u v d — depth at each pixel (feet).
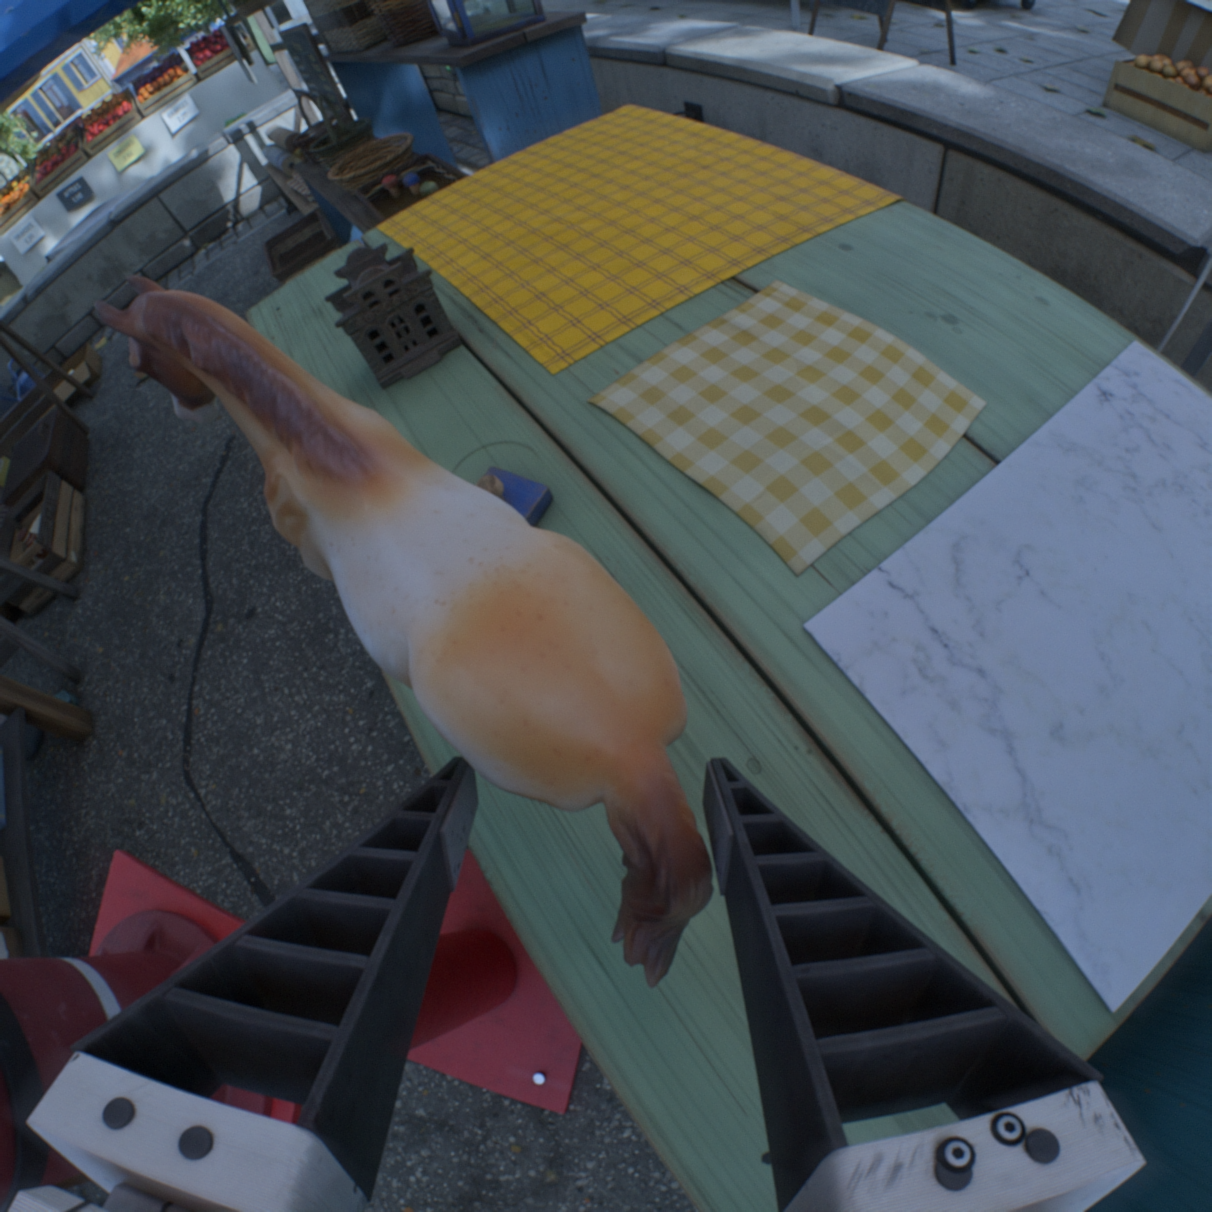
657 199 1.697
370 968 0.248
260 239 8.131
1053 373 1.069
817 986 0.241
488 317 1.577
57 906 3.484
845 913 0.282
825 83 3.216
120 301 8.783
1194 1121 0.436
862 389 1.161
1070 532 0.902
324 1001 0.263
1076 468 0.950
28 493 5.286
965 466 1.026
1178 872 0.611
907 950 0.243
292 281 2.086
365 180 3.327
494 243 1.779
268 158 6.677
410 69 4.267
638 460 1.212
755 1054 0.262
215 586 4.475
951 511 0.984
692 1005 0.754
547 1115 2.337
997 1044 0.194
